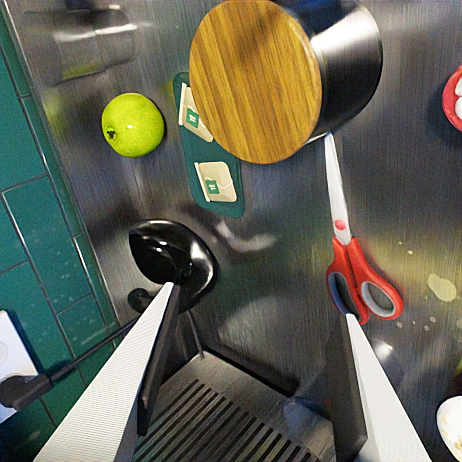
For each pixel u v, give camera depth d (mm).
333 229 415
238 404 580
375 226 380
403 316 405
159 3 434
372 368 90
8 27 466
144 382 81
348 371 90
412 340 411
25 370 570
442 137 307
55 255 583
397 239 371
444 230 338
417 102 308
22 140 517
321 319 487
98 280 645
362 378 87
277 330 555
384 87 319
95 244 594
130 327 677
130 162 608
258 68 268
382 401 82
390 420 79
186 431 555
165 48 458
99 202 584
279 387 617
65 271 600
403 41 296
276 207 454
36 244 559
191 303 508
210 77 299
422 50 290
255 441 528
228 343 660
